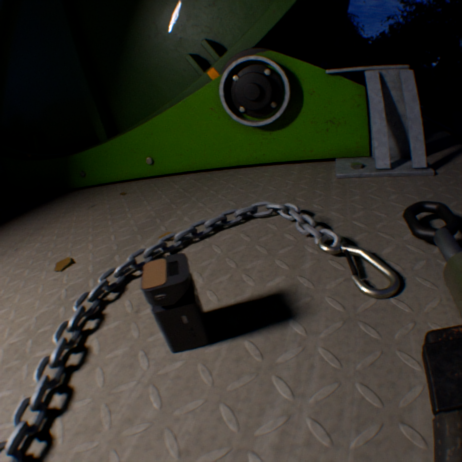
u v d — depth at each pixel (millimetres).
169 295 218
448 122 3822
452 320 198
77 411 200
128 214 609
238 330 257
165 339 240
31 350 275
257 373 211
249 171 700
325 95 565
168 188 716
